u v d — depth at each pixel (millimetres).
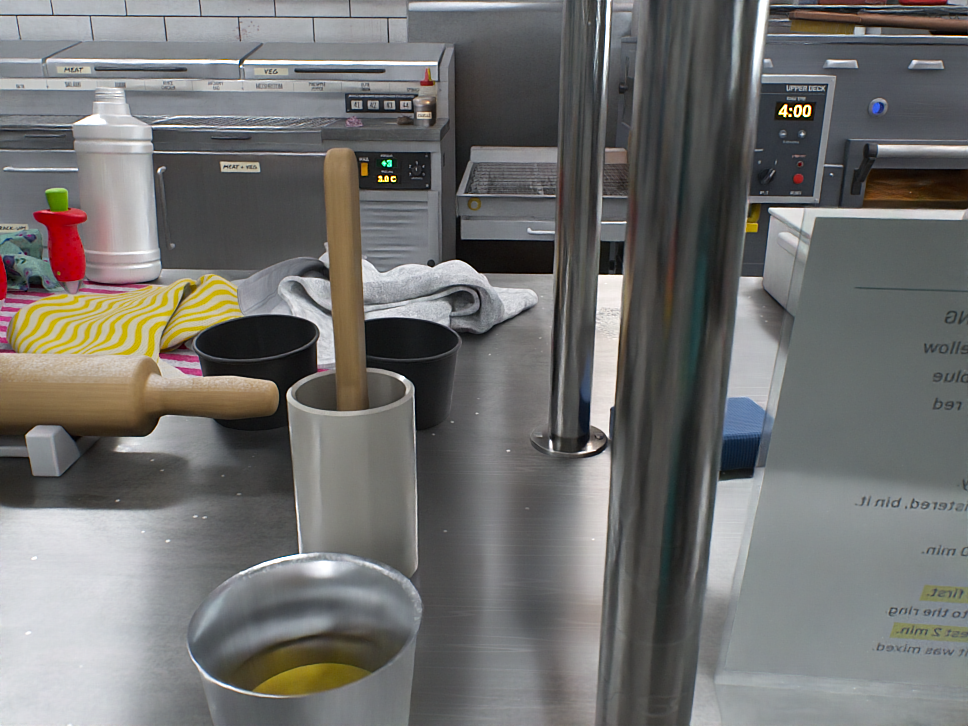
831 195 2025
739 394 690
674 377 216
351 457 404
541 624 415
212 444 598
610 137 3633
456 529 495
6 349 765
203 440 604
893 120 1985
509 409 659
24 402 548
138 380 554
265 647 352
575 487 543
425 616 420
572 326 562
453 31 3506
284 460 576
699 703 366
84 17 3524
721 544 482
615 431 234
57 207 881
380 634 353
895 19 1940
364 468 408
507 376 724
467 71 3557
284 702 280
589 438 599
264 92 3212
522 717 357
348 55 3261
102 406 547
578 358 569
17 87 3229
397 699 307
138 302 784
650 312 213
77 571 453
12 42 3462
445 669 384
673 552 233
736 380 719
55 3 3509
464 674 381
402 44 3443
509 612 423
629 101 2596
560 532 493
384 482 415
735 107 195
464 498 529
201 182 2917
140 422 558
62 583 443
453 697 368
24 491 534
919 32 3461
